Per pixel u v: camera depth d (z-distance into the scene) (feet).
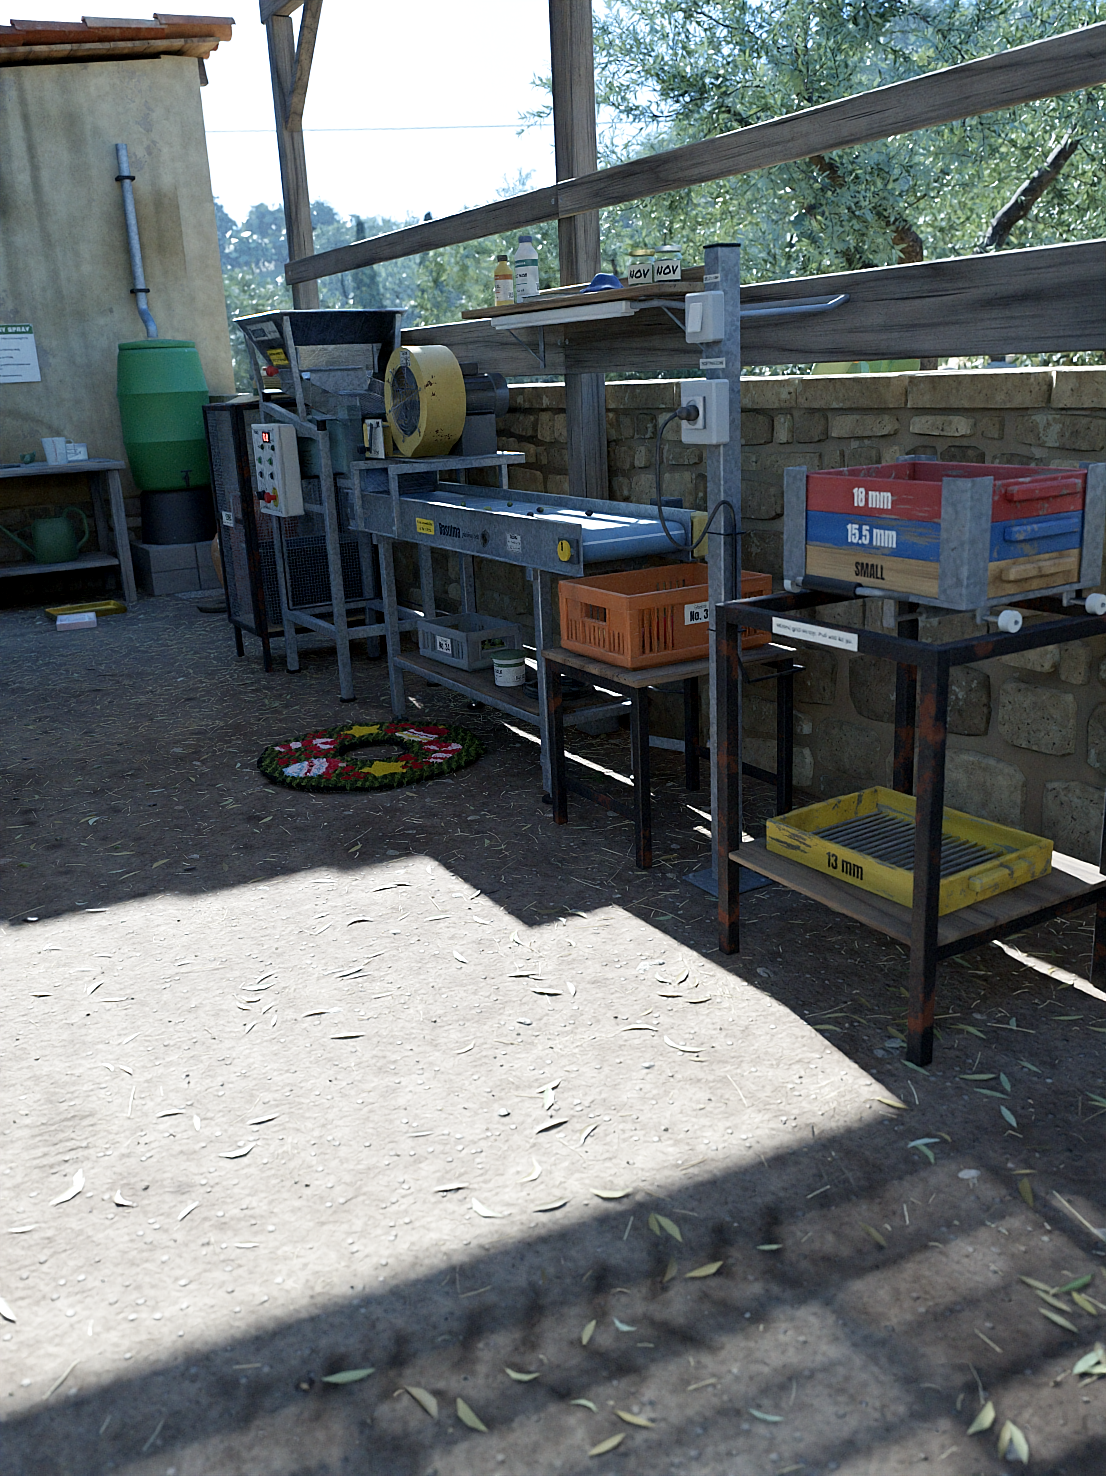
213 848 10.141
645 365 10.689
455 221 13.121
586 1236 5.387
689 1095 6.386
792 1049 6.766
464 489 13.360
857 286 8.444
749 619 7.049
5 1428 4.524
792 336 9.074
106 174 22.406
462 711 13.924
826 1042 6.818
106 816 11.008
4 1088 6.760
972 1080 6.395
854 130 8.217
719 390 7.799
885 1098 6.279
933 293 7.904
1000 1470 4.161
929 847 6.168
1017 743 8.631
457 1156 5.984
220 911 8.899
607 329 11.081
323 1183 5.828
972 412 8.507
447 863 9.587
